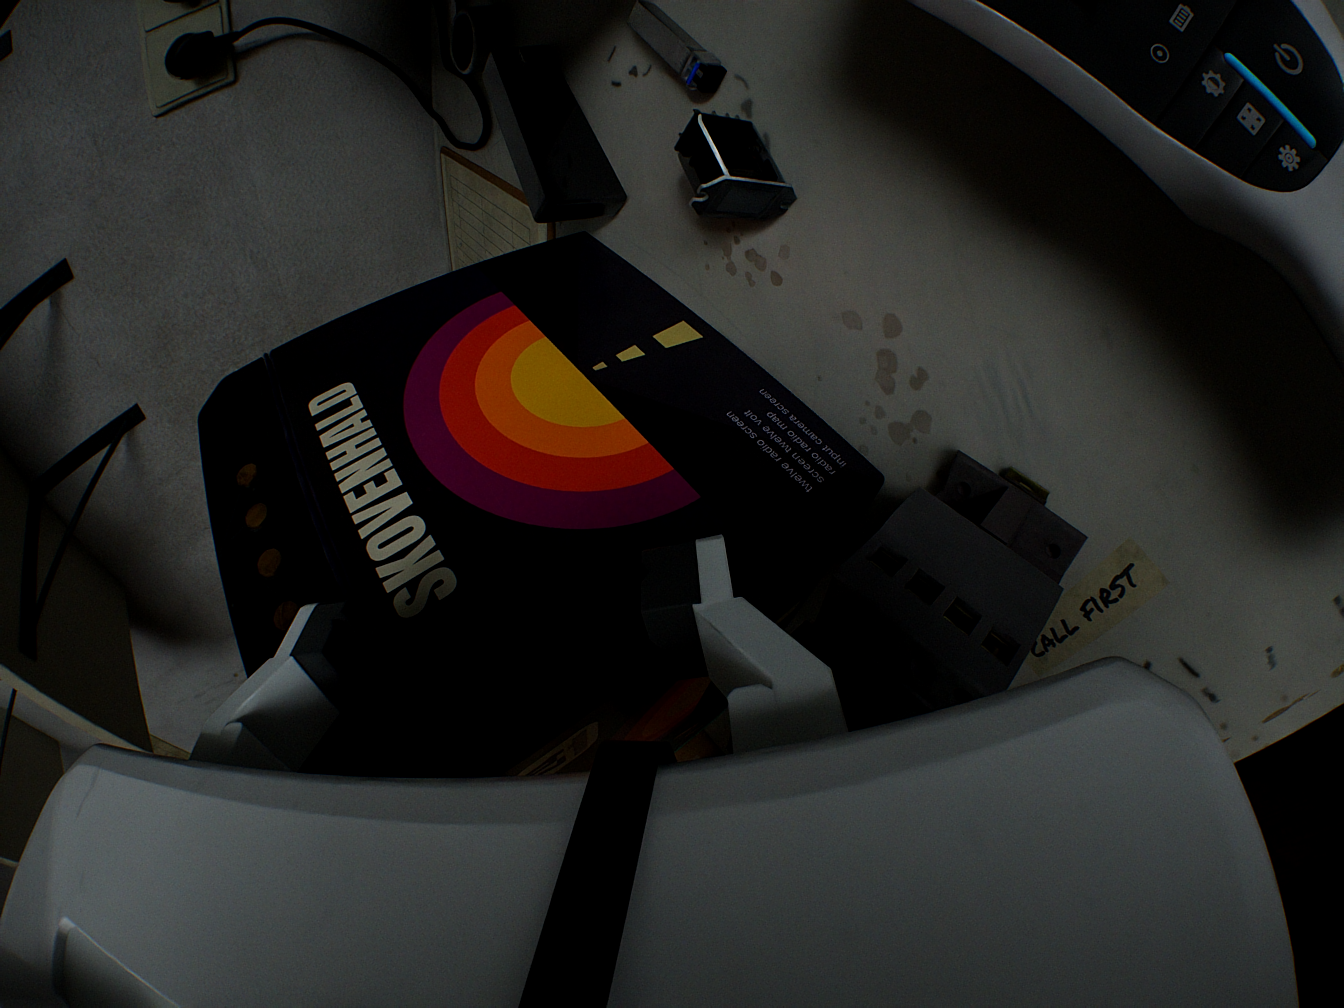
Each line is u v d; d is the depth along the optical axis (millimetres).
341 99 330
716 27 165
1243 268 80
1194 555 125
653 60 197
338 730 128
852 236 179
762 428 225
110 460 352
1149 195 93
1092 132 97
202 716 668
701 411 225
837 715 61
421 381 211
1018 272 138
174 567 494
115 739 297
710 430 219
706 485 203
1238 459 102
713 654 84
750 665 71
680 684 219
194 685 620
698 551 91
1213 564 119
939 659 126
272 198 349
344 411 195
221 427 182
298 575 153
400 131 396
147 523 430
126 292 281
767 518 198
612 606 169
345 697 94
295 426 187
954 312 163
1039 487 162
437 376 214
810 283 205
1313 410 76
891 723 53
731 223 219
